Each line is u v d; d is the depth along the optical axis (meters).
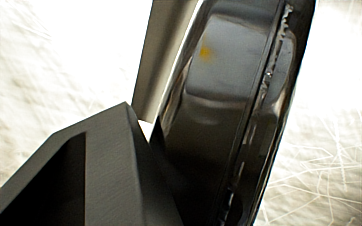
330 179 0.170
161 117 0.093
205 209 0.092
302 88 0.156
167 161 0.092
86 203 0.073
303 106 0.159
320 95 0.156
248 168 0.091
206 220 0.093
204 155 0.092
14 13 0.161
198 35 0.096
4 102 0.179
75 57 0.165
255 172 0.091
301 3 0.100
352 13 0.142
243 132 0.092
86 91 0.170
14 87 0.175
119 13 0.155
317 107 0.158
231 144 0.092
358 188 0.169
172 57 0.157
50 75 0.170
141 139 0.088
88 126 0.094
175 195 0.092
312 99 0.157
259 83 0.094
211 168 0.092
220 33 0.097
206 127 0.093
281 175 0.172
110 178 0.075
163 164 0.092
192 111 0.093
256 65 0.095
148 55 0.159
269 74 0.089
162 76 0.161
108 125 0.091
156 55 0.158
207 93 0.094
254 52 0.096
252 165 0.091
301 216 0.179
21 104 0.178
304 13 0.099
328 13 0.144
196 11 0.100
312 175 0.170
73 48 0.164
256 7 0.100
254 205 0.091
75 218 0.082
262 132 0.091
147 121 0.170
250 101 0.093
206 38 0.096
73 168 0.089
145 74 0.162
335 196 0.173
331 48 0.148
